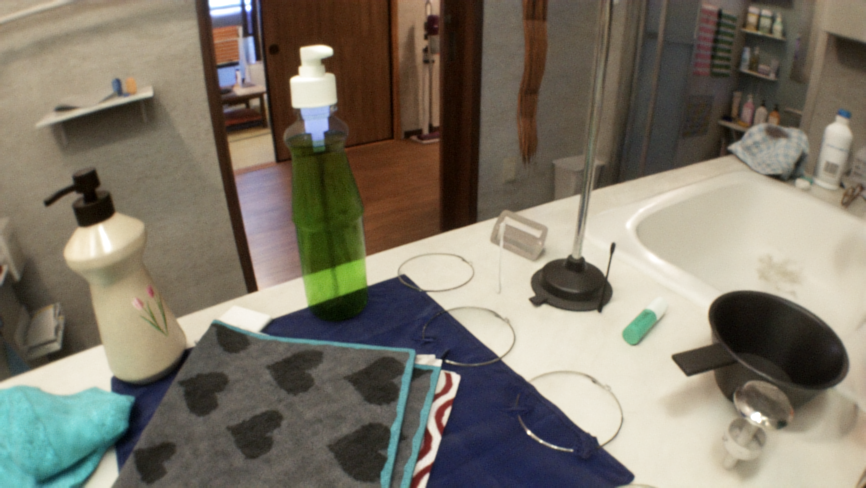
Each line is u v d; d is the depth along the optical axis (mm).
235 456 277
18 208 1070
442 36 1792
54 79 990
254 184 2872
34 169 1060
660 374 372
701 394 351
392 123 3591
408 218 2428
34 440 230
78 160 1139
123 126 1184
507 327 423
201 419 300
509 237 569
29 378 335
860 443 293
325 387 335
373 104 3421
